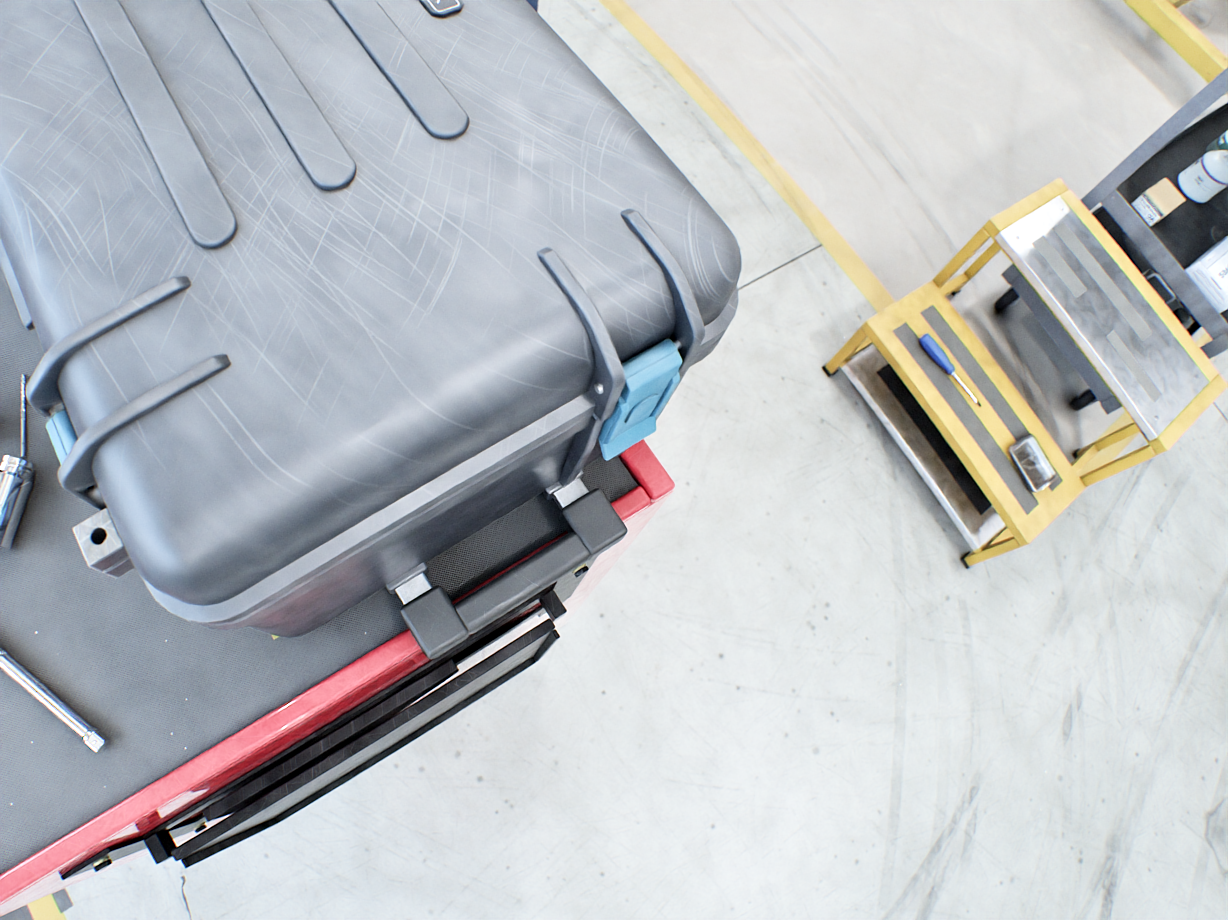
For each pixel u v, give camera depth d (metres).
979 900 1.438
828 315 1.845
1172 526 1.808
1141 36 2.523
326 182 0.327
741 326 1.798
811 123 2.060
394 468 0.310
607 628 1.531
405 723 0.561
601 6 2.108
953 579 1.667
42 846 0.413
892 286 1.906
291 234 0.320
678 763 1.463
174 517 0.275
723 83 2.062
